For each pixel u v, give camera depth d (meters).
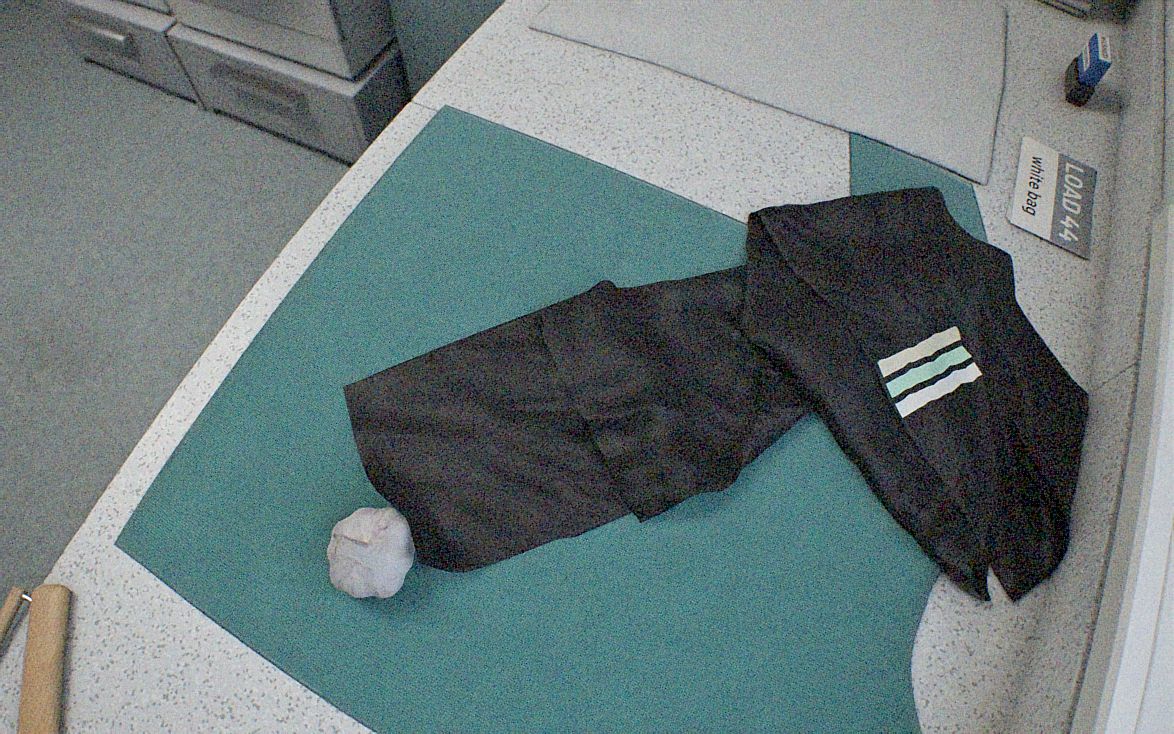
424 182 0.588
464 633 0.437
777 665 0.427
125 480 0.479
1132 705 0.315
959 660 0.426
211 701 0.415
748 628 0.437
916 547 0.456
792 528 0.465
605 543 0.462
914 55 0.667
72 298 1.599
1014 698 0.414
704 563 0.456
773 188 0.590
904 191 0.567
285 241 1.660
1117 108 0.652
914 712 0.410
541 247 0.560
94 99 1.913
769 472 0.482
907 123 0.621
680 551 0.459
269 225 1.682
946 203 0.584
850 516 0.468
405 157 0.601
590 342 0.513
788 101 0.630
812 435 0.493
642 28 0.673
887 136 0.610
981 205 0.588
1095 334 0.532
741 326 0.522
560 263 0.554
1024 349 0.521
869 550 0.457
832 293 0.525
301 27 1.377
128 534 0.459
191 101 1.887
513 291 0.543
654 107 0.630
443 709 0.416
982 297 0.529
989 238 0.572
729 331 0.526
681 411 0.488
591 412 0.492
